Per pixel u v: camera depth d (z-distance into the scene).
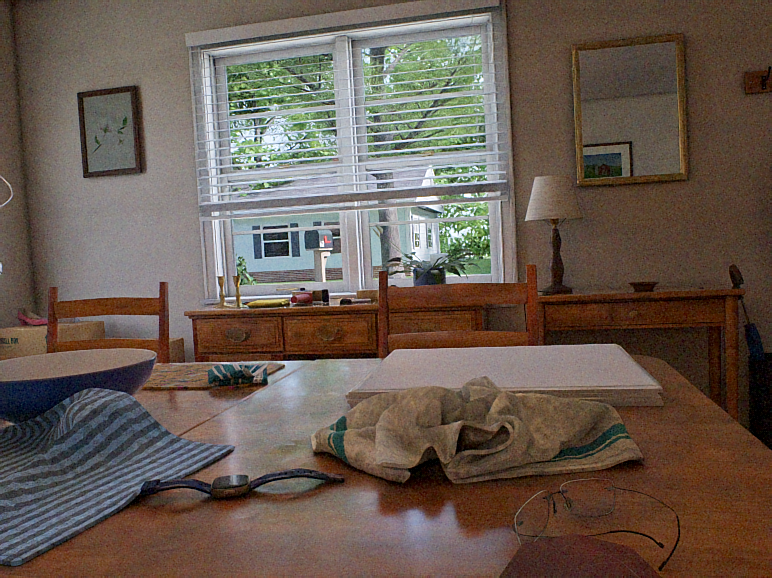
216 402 1.096
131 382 0.949
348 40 2.952
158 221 3.300
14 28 3.396
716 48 2.704
